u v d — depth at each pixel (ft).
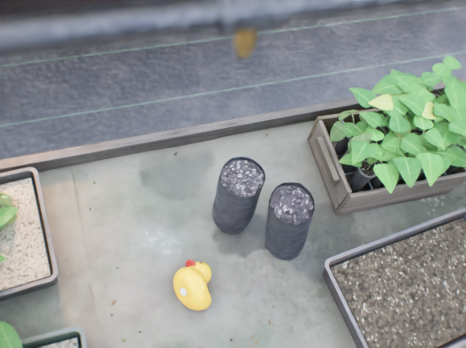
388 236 3.168
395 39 8.354
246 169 2.826
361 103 3.080
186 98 6.981
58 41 0.858
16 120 6.347
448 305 3.041
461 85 3.264
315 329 2.990
